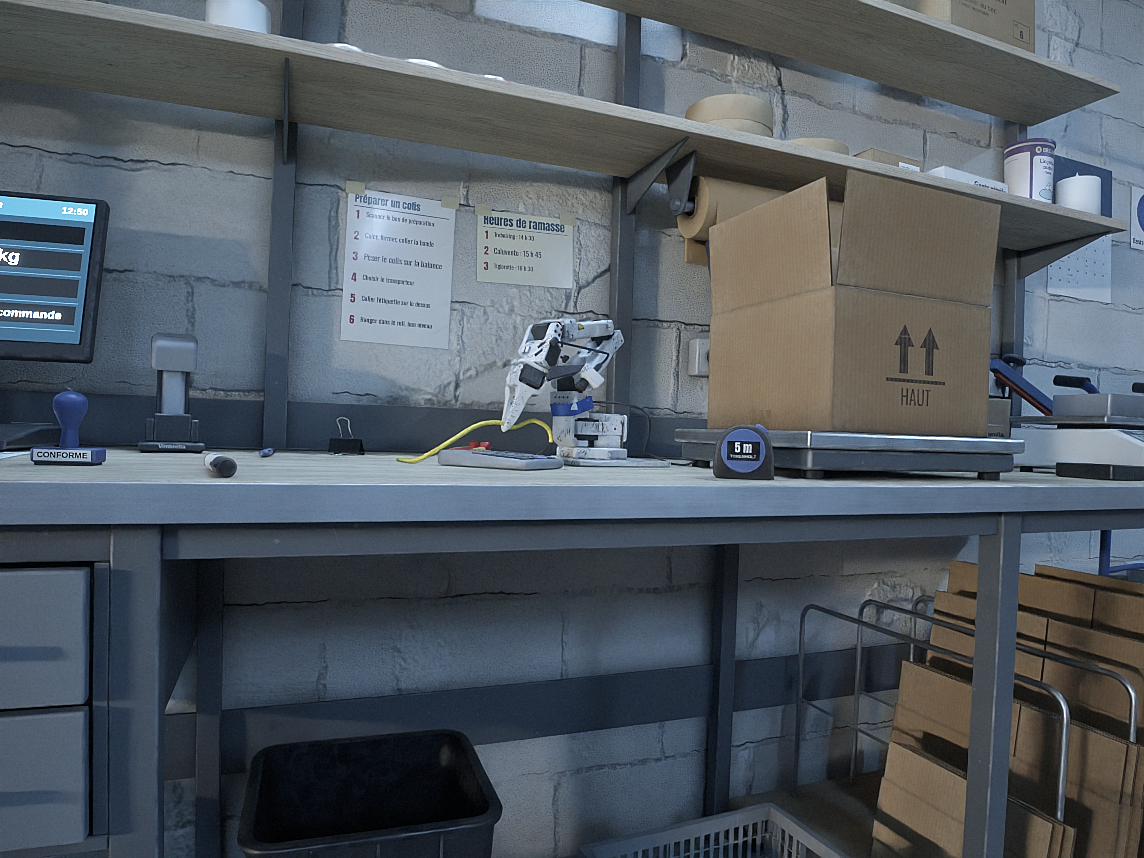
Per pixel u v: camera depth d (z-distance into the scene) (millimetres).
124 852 629
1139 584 1680
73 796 599
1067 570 1846
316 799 1098
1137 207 2301
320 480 659
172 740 1291
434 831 884
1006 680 1031
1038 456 1416
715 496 796
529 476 818
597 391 1615
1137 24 2302
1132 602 1520
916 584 1970
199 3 1310
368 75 1141
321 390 1403
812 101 1818
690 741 1717
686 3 1525
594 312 1609
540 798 1581
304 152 1383
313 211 1392
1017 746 1363
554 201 1571
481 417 1502
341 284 1413
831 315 963
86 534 623
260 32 1055
